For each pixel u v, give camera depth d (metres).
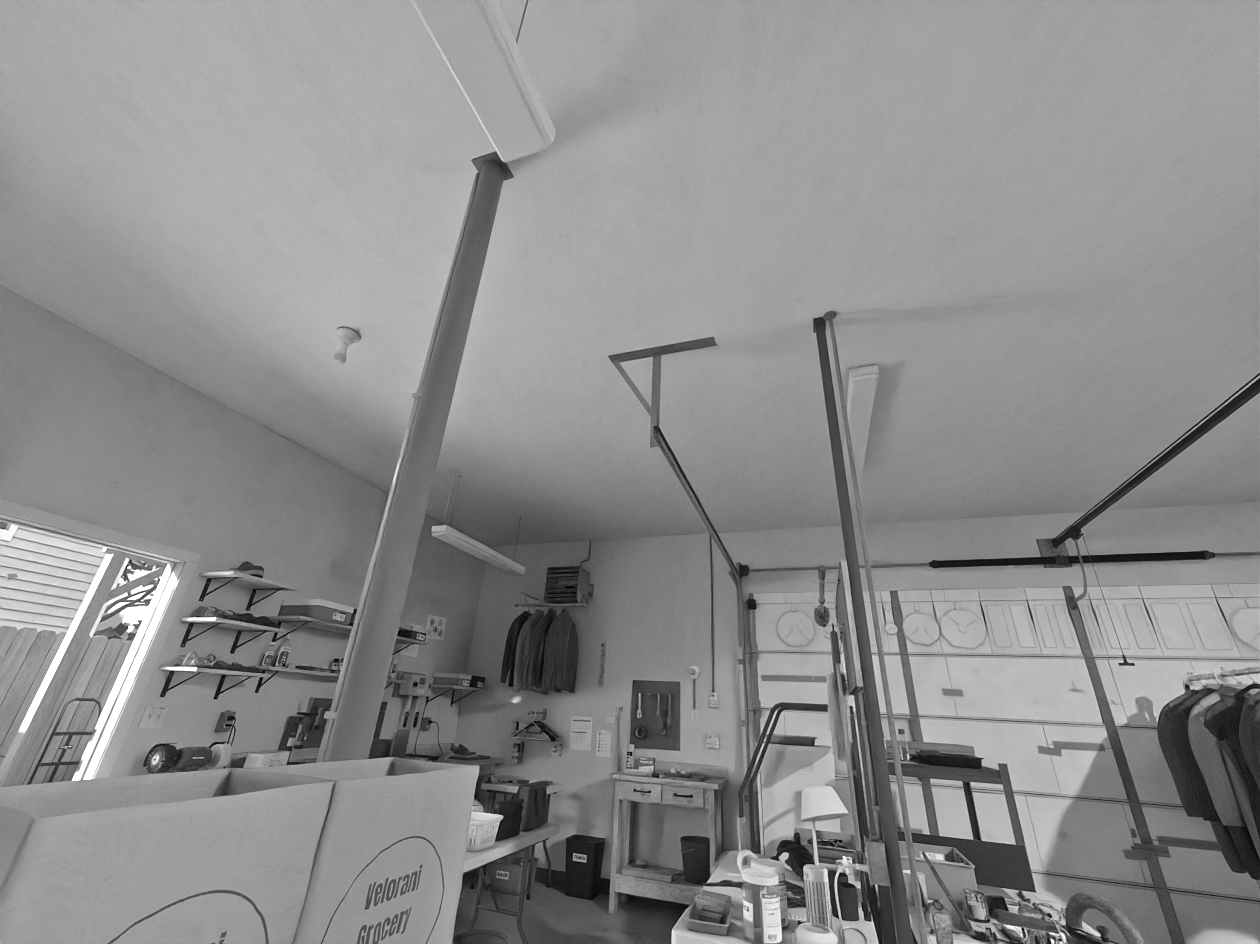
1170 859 3.220
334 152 1.765
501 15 0.990
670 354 2.653
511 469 4.038
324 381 3.051
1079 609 3.900
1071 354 2.491
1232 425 2.964
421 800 0.810
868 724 1.672
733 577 4.459
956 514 4.386
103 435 2.759
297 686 3.655
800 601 4.574
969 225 1.889
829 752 3.121
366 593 1.175
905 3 1.322
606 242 2.043
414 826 0.790
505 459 3.880
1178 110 1.511
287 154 1.781
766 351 2.591
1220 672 2.957
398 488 1.236
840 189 1.789
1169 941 3.083
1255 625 3.524
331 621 3.561
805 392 2.893
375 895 0.719
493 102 1.082
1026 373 2.639
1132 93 1.478
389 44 1.466
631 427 3.348
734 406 3.060
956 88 1.490
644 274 2.181
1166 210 1.796
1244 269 1.999
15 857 0.403
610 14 1.376
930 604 4.239
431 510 4.996
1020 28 1.356
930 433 3.219
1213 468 3.430
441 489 4.492
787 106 1.558
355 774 0.927
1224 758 2.717
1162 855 3.237
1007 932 1.687
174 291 2.426
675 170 1.759
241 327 2.639
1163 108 1.509
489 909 2.776
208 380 3.108
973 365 2.604
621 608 5.154
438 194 1.890
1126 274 2.050
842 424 3.178
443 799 0.861
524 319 2.473
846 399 2.934
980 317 2.303
